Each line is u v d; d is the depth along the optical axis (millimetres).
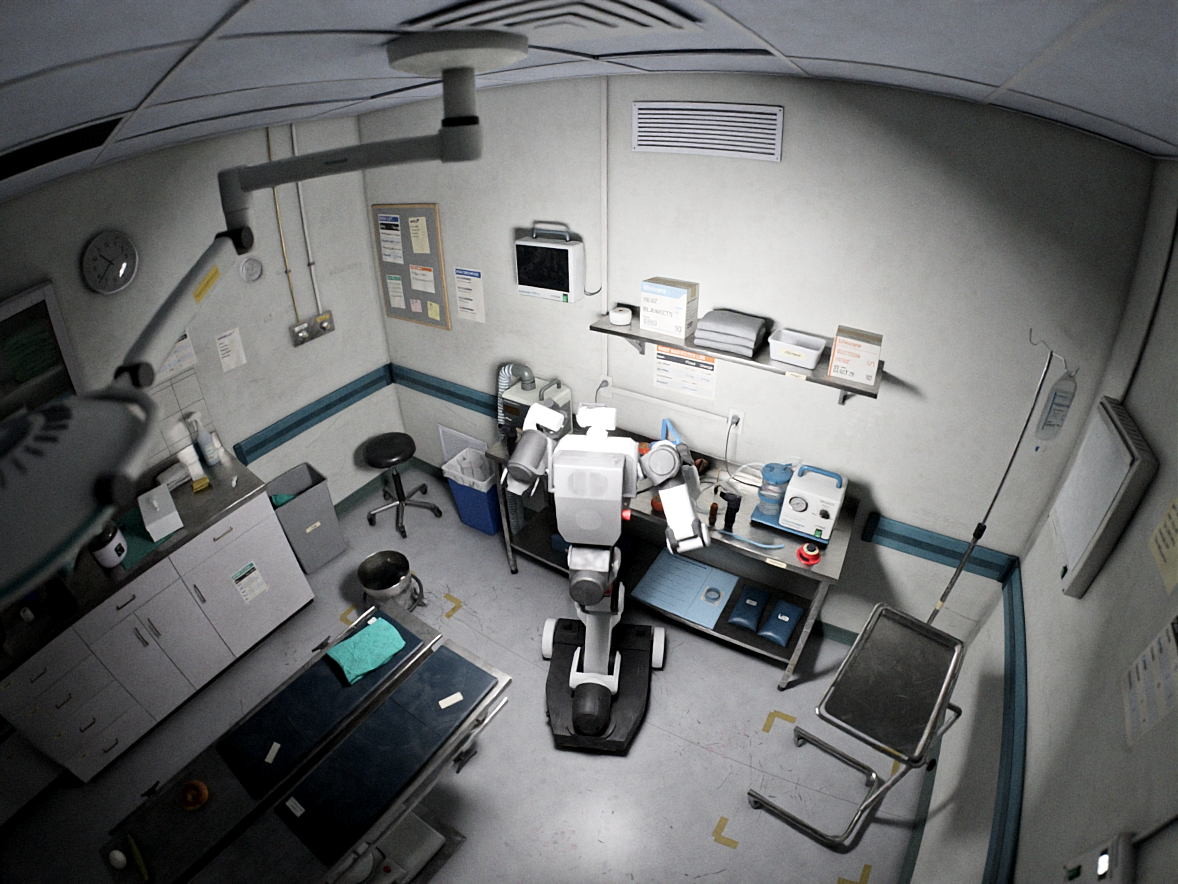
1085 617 1061
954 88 1122
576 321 2475
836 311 1826
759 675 2350
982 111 1228
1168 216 889
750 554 1957
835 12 680
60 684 1228
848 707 1248
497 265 2570
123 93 630
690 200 1925
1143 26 273
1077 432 1466
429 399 3383
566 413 2129
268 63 841
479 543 3178
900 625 1479
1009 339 1505
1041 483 1620
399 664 1483
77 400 569
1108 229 1140
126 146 1264
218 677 2110
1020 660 1366
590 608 2032
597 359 2512
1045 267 1330
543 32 926
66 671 1265
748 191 1793
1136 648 750
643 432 2566
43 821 999
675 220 1996
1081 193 1151
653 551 2793
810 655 2430
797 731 1974
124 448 527
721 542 2006
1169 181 860
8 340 1110
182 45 508
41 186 1192
